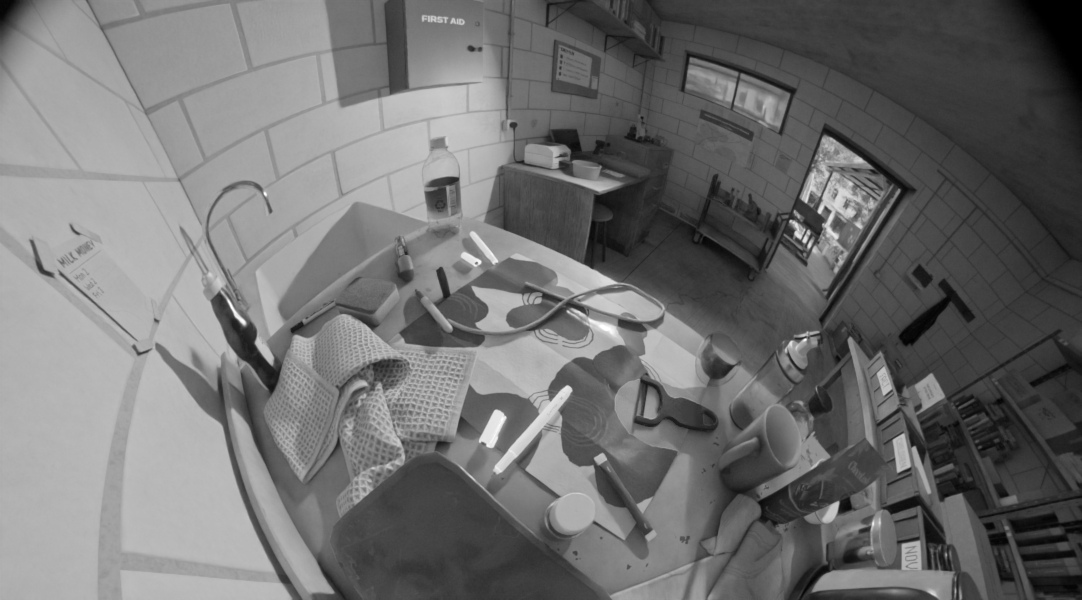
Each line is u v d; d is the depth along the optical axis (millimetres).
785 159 1183
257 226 548
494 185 1408
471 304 417
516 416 322
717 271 2156
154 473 60
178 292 181
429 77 533
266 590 111
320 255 845
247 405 305
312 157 559
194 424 150
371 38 303
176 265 179
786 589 166
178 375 145
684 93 1413
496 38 573
